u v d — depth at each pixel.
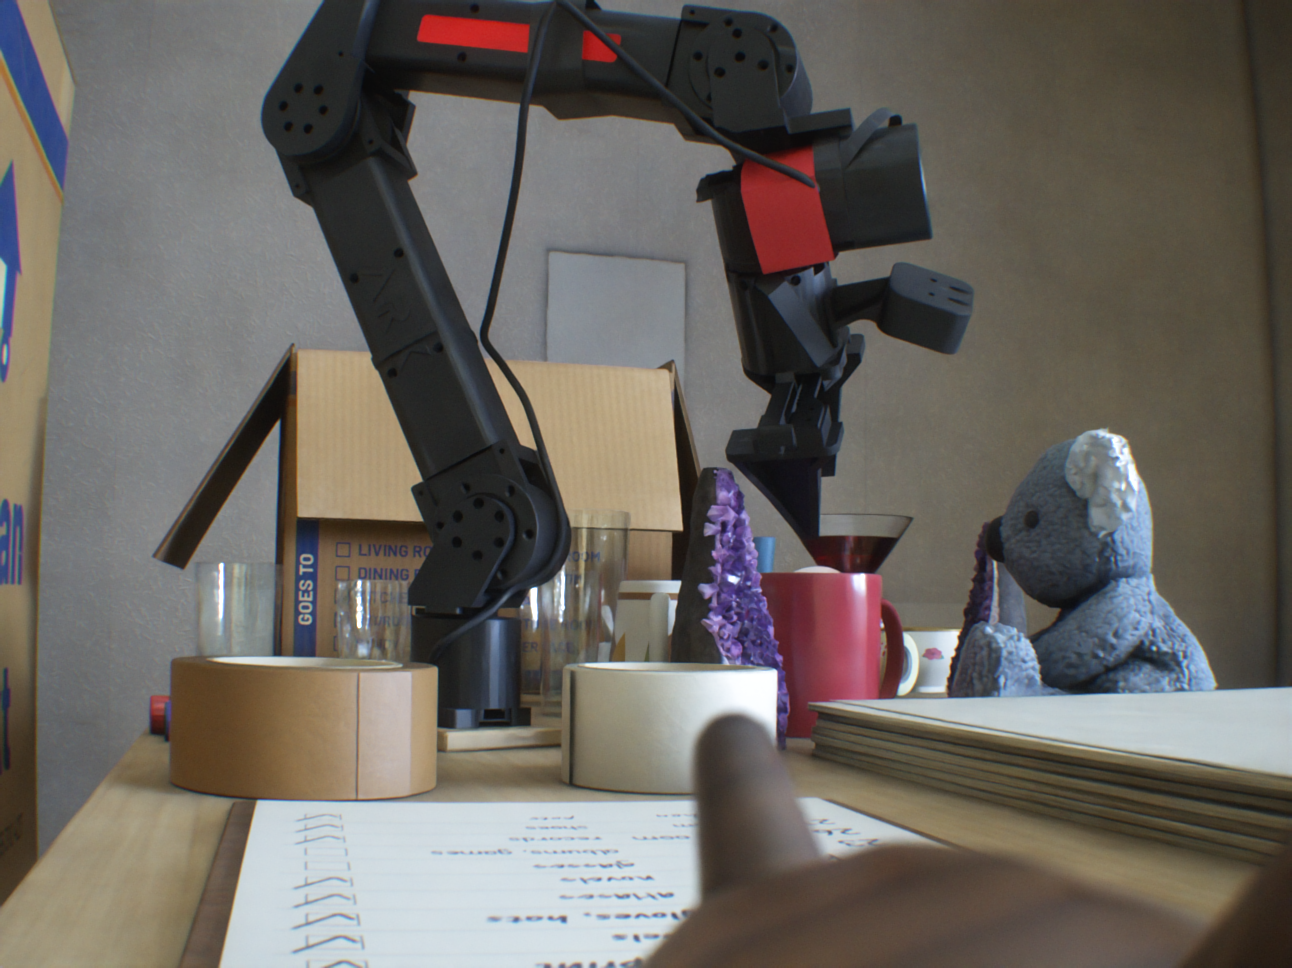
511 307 2.918
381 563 1.217
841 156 0.713
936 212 3.192
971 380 3.182
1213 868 0.390
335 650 1.201
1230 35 3.479
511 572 0.741
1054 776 0.506
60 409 2.666
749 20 0.734
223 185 2.781
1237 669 3.328
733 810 0.089
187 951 0.274
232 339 2.766
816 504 0.782
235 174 2.788
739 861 0.087
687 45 0.748
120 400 2.699
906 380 3.139
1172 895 0.355
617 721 0.581
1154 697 0.749
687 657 0.729
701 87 0.737
